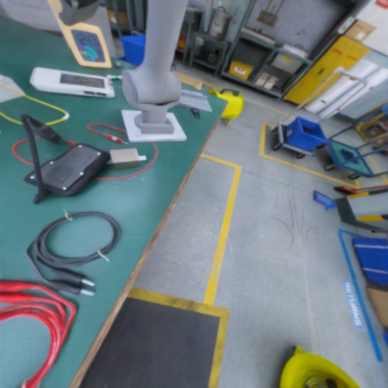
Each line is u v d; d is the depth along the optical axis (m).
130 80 0.240
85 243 0.201
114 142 0.320
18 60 0.402
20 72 0.375
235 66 2.675
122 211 0.239
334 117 3.442
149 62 0.219
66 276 0.170
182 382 0.583
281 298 0.861
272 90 2.894
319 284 0.971
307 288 0.935
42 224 0.201
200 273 0.827
